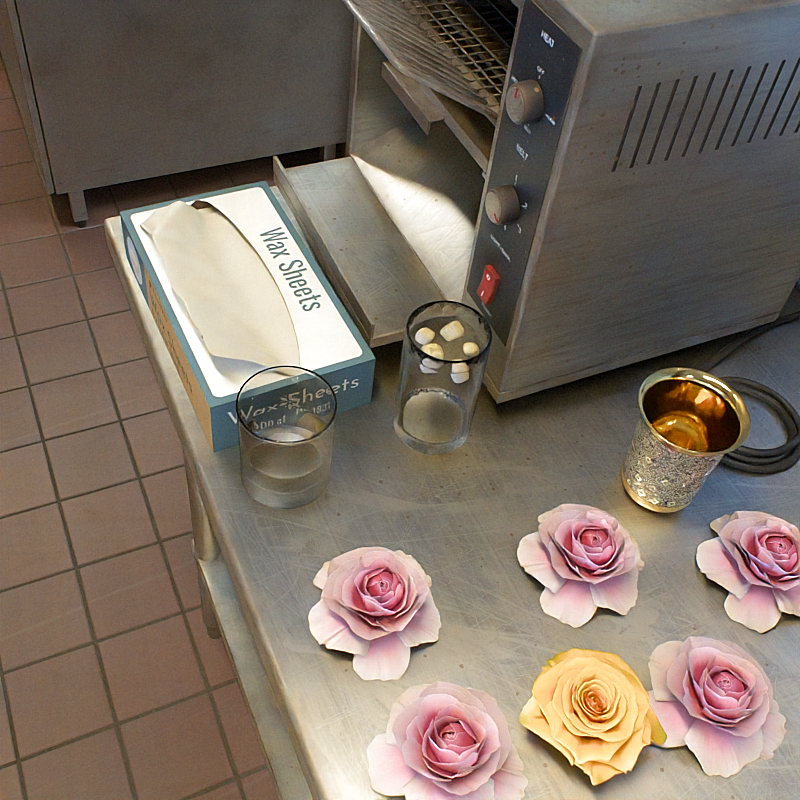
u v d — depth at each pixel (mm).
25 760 1526
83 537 1803
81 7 1964
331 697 691
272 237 930
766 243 858
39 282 2244
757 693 688
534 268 743
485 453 853
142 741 1562
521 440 867
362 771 658
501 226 769
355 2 736
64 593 1723
